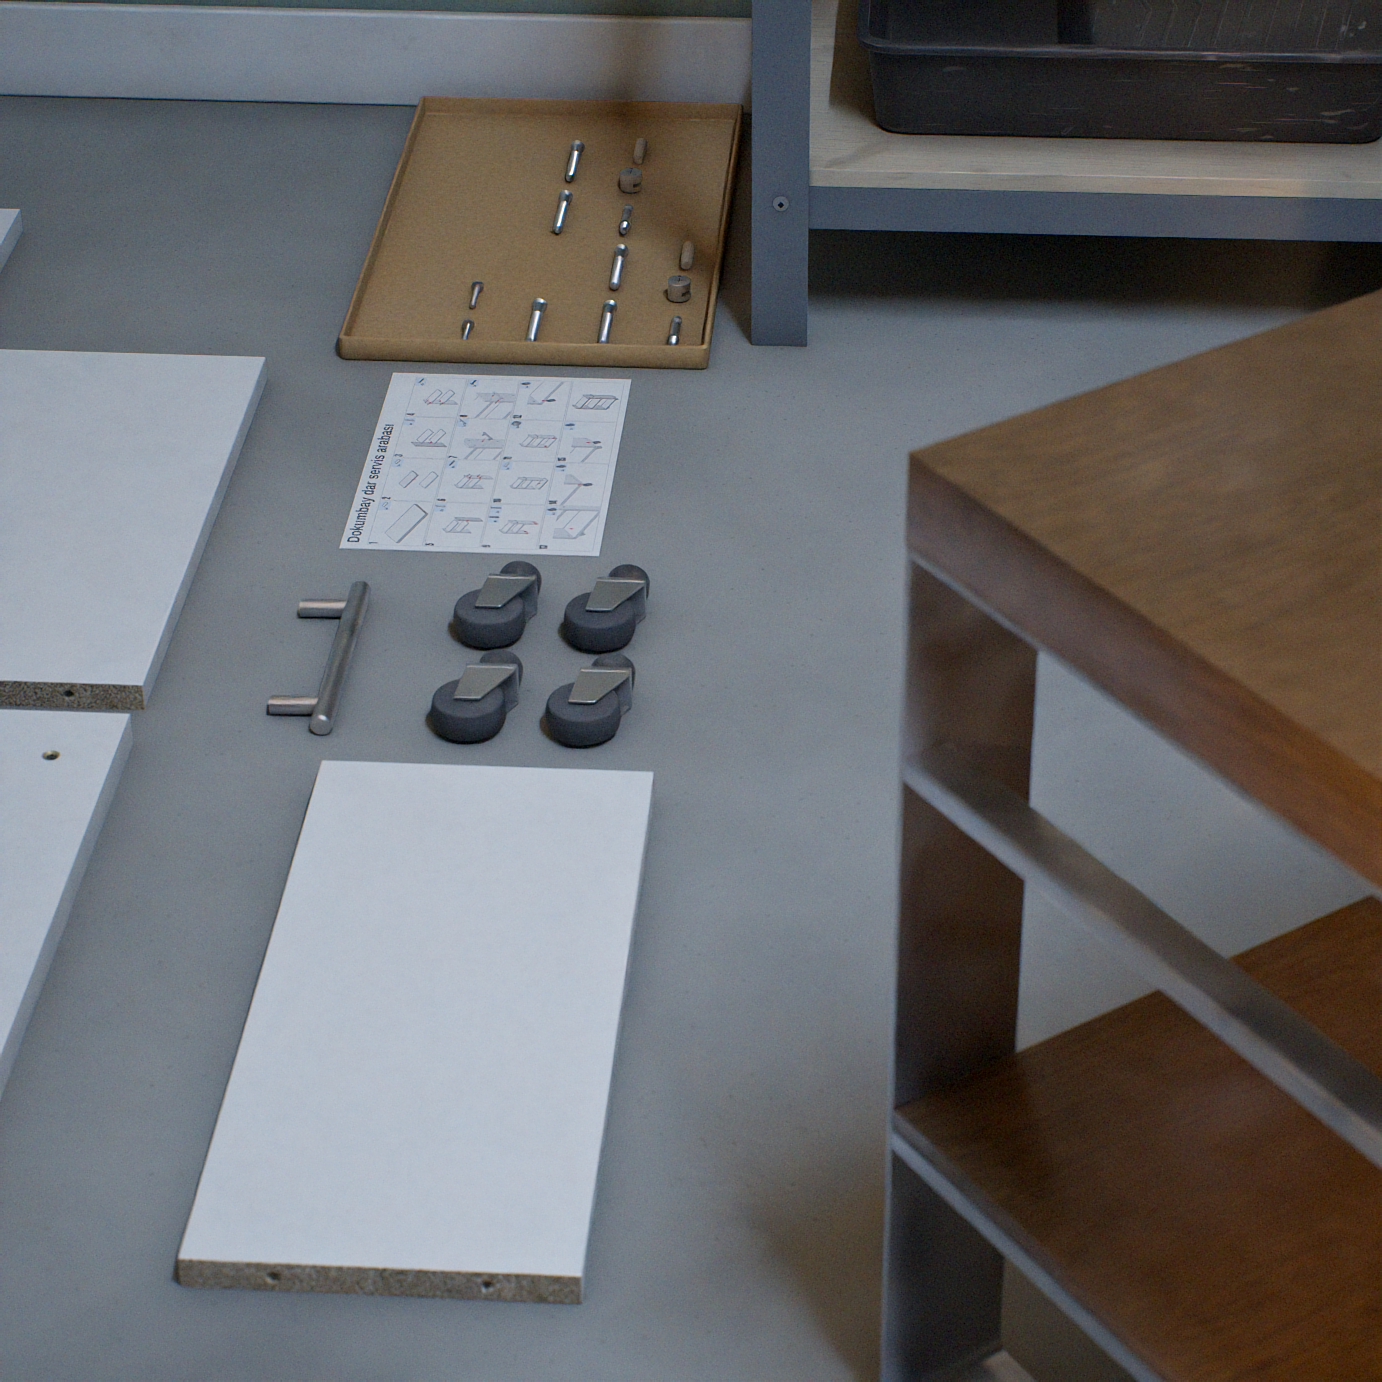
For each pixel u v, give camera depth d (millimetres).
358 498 1984
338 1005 1568
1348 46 2096
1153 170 2069
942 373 2108
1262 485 1108
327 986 1580
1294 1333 1181
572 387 2095
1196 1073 1297
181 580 1881
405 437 2044
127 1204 1481
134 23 2428
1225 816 1715
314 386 2100
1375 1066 1299
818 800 1729
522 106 2422
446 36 2417
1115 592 1054
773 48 2030
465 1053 1539
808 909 1653
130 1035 1577
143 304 2193
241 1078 1526
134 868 1685
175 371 2083
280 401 2084
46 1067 1558
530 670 1832
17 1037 1566
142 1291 1436
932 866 1230
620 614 1840
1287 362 1178
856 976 1609
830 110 2146
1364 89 2070
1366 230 2071
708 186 2328
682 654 1844
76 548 1909
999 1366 1383
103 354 2102
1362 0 2152
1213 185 2062
